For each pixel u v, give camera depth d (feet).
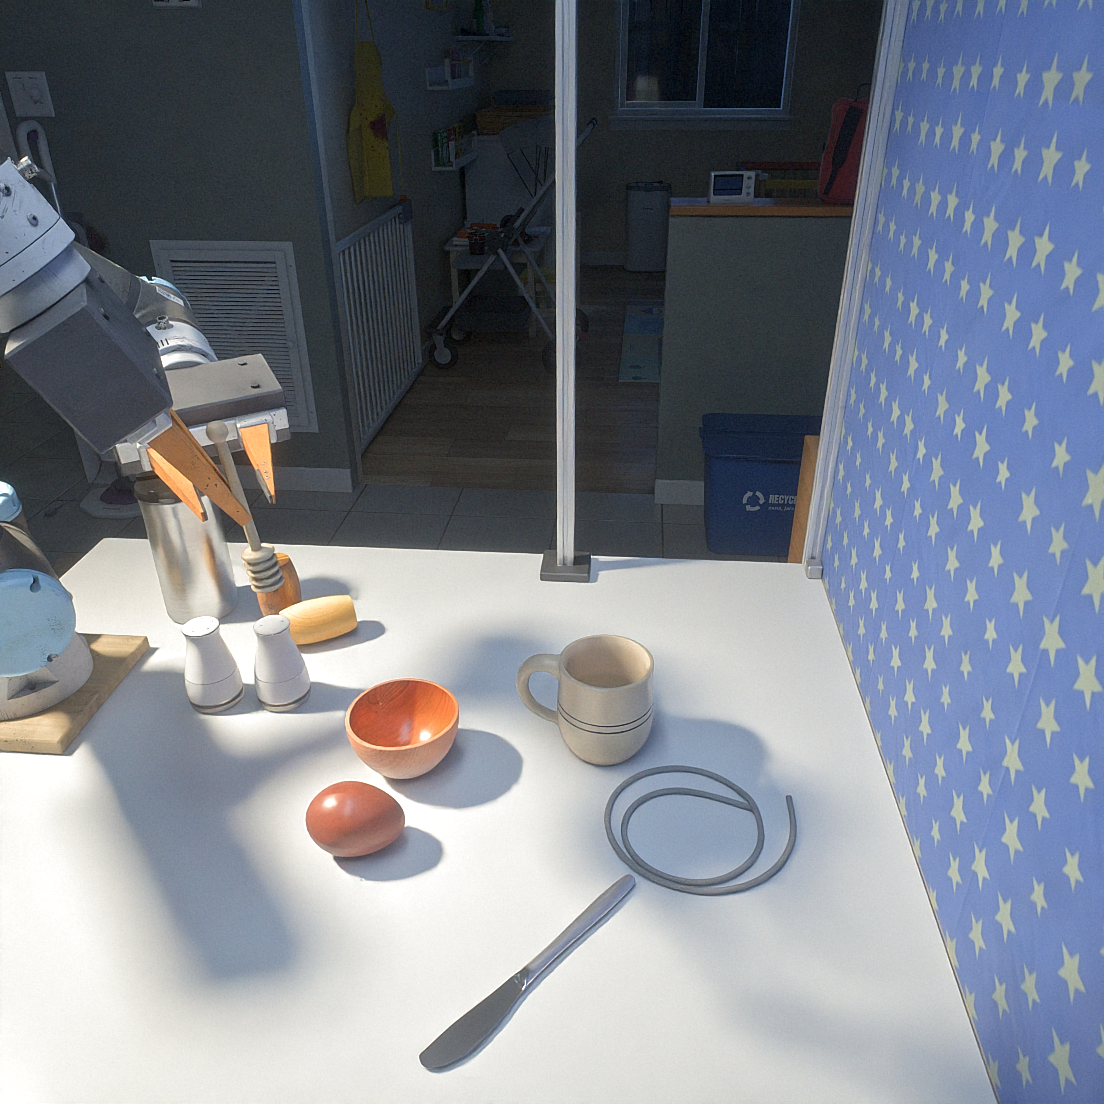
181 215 8.739
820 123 18.604
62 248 1.395
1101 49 1.583
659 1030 1.982
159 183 8.613
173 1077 1.899
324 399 9.521
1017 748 1.814
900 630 2.603
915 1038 1.962
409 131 12.625
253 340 9.243
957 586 2.172
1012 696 1.846
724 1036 1.969
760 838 2.437
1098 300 1.562
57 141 8.518
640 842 2.451
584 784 2.645
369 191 10.383
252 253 8.804
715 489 8.352
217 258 8.861
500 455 10.871
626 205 19.176
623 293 17.978
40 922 2.239
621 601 3.517
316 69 9.022
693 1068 1.908
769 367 8.898
